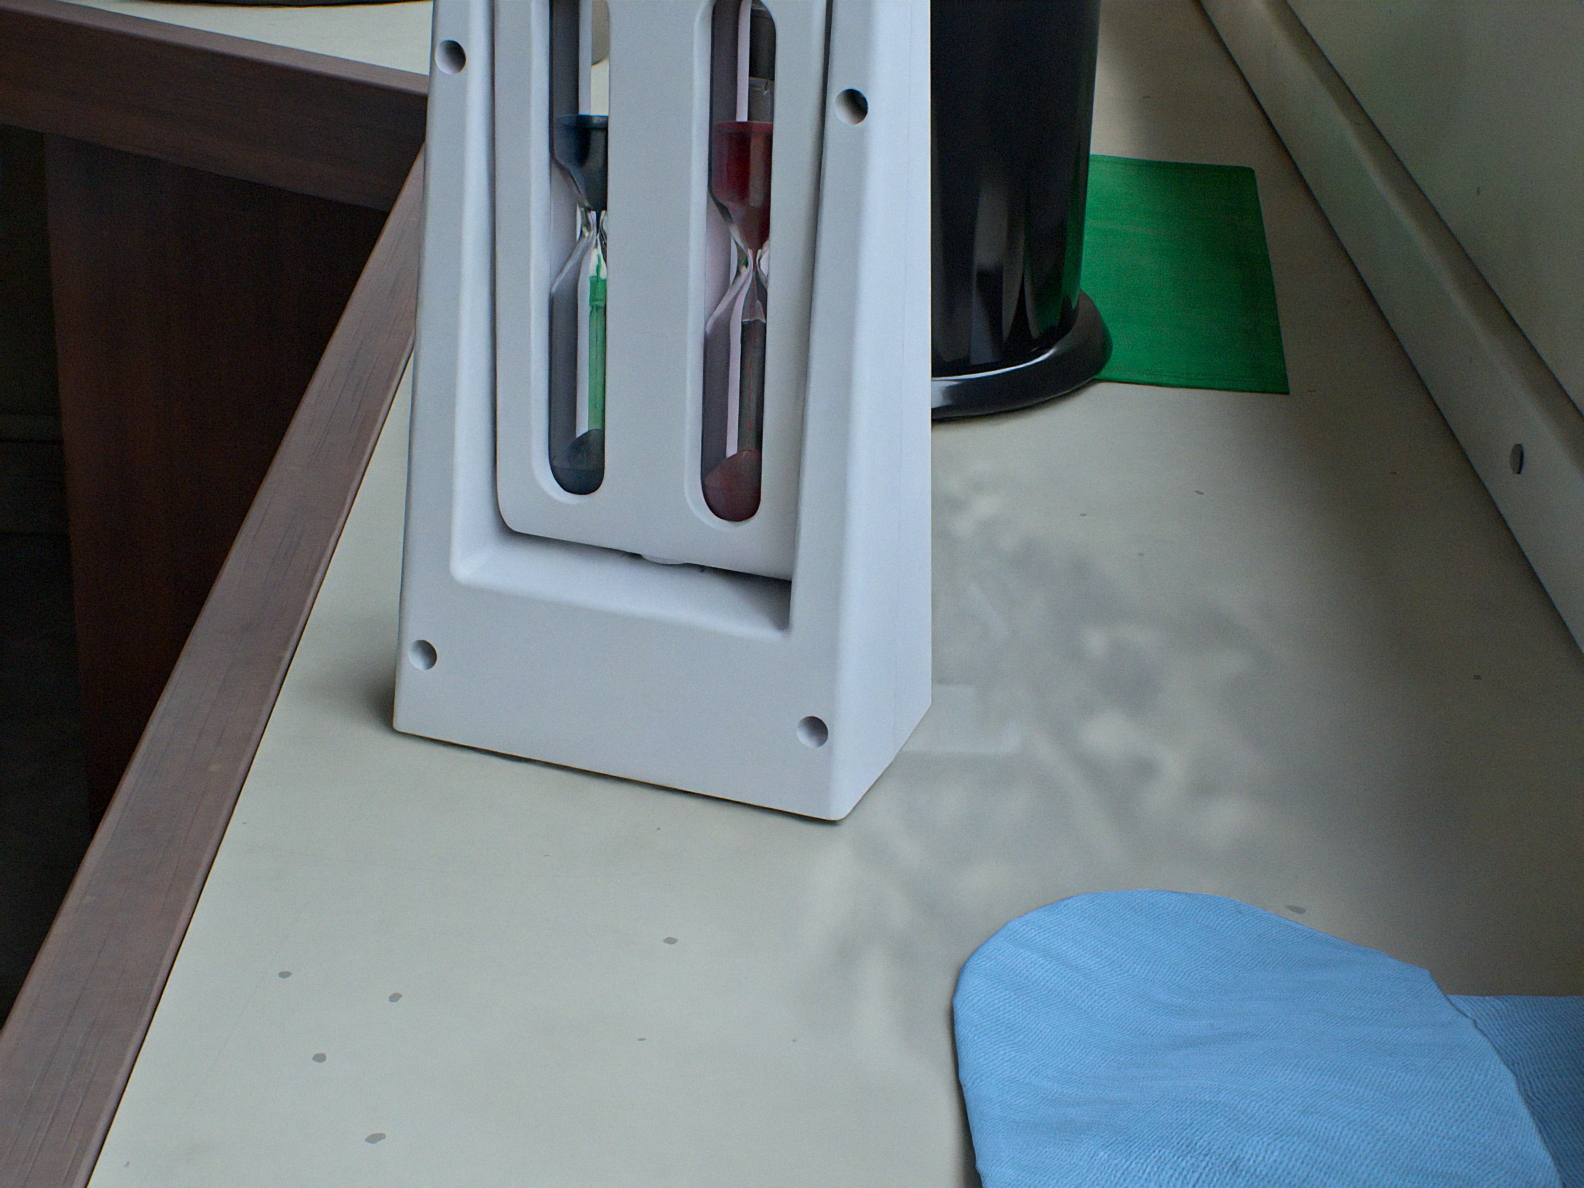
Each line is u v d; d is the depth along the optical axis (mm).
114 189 1206
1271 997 431
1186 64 1035
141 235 1214
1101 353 713
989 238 675
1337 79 875
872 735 504
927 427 510
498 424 509
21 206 2442
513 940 459
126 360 1236
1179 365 726
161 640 1289
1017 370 687
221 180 1204
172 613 1283
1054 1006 440
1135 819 504
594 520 509
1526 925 474
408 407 683
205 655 552
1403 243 738
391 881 475
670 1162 405
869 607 492
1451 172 722
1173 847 495
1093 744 530
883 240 470
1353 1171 375
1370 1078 390
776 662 492
